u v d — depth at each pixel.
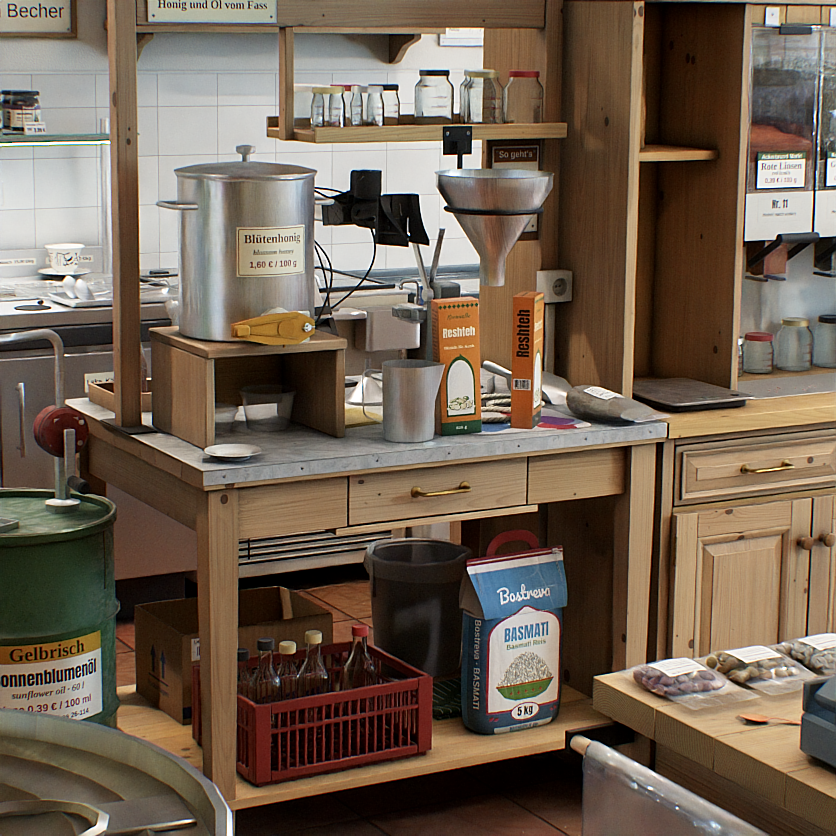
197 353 4.011
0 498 4.270
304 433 4.194
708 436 4.432
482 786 4.659
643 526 4.381
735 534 4.485
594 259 4.547
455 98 6.930
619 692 2.748
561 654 4.466
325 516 4.028
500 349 4.927
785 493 4.563
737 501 4.500
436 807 4.532
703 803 2.499
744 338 5.028
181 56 6.441
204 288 4.036
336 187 6.772
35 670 3.973
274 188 3.995
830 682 2.474
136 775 0.290
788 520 4.552
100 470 4.439
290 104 4.277
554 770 4.762
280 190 4.003
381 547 4.891
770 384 4.799
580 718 4.511
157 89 6.418
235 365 4.289
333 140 4.229
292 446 4.067
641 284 4.859
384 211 4.279
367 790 4.627
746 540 4.512
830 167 4.684
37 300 5.777
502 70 4.816
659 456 4.394
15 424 5.572
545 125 4.467
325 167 6.741
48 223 6.322
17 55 6.191
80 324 5.629
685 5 4.678
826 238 4.754
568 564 4.743
